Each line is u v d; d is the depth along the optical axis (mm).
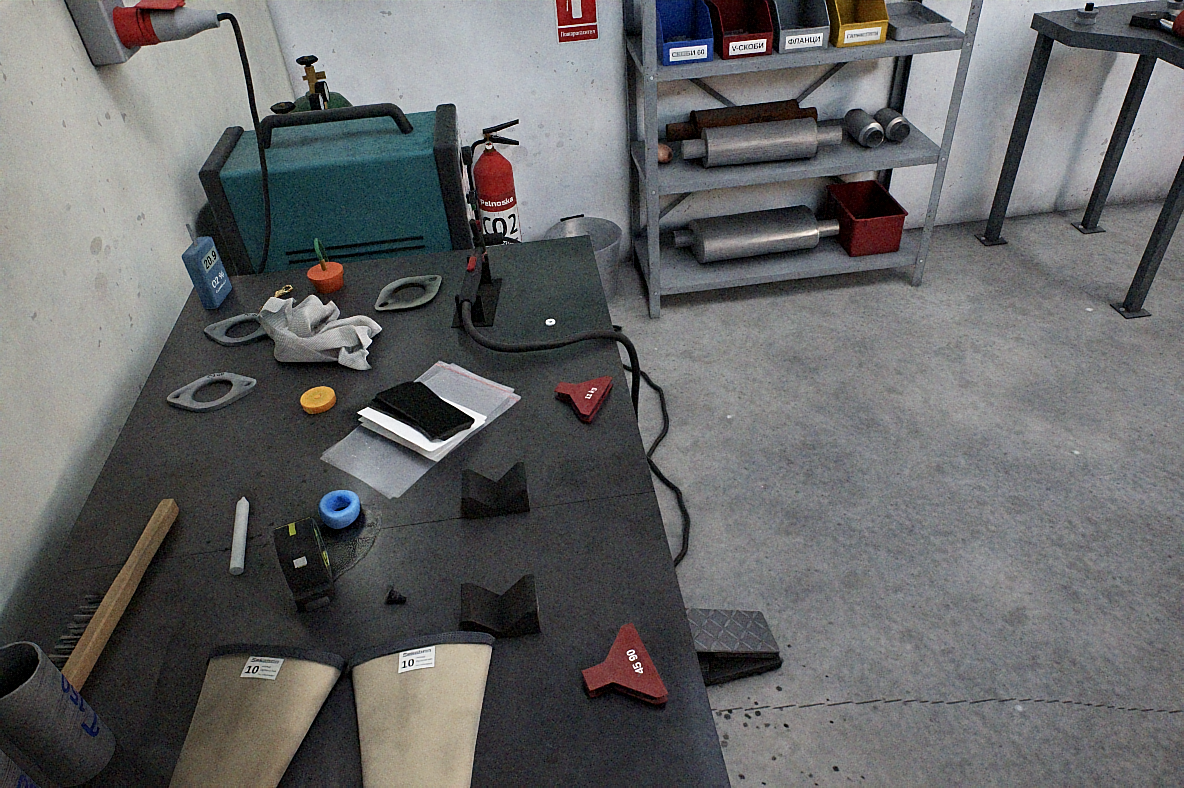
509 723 798
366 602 923
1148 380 2468
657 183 2577
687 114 2876
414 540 991
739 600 1941
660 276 2890
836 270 2873
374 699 794
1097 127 3110
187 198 1707
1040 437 2307
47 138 1224
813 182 3104
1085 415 2365
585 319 1343
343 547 988
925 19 2571
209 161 1617
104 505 1073
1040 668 1756
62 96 1280
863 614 1889
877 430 2372
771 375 2603
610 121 2857
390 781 730
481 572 946
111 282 1356
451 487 1058
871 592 1935
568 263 1491
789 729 1685
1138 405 2384
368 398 1215
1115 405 2391
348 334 1278
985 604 1890
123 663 880
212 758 756
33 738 722
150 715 829
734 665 1775
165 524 1021
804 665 1797
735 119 2724
